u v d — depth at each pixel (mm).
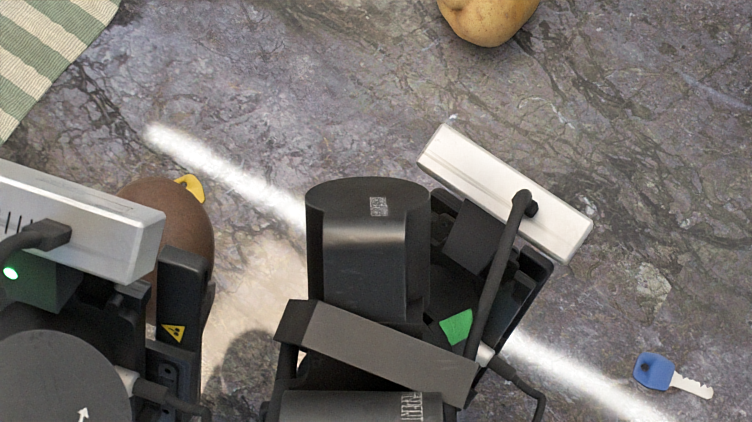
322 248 465
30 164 798
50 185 417
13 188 409
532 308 746
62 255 410
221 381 743
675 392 724
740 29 800
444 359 466
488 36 763
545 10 813
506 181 542
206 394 741
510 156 780
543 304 747
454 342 550
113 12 829
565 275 752
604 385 728
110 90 813
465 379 465
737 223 756
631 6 810
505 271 578
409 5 821
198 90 809
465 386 464
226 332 753
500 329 583
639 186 768
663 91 789
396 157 785
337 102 800
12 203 410
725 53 795
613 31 805
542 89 794
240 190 784
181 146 796
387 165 783
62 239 400
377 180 520
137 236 403
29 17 832
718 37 799
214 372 745
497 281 486
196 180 784
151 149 797
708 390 721
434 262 589
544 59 801
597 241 758
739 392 722
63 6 833
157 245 425
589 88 793
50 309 439
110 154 797
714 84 788
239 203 781
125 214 407
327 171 784
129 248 404
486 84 798
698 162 771
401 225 466
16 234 377
